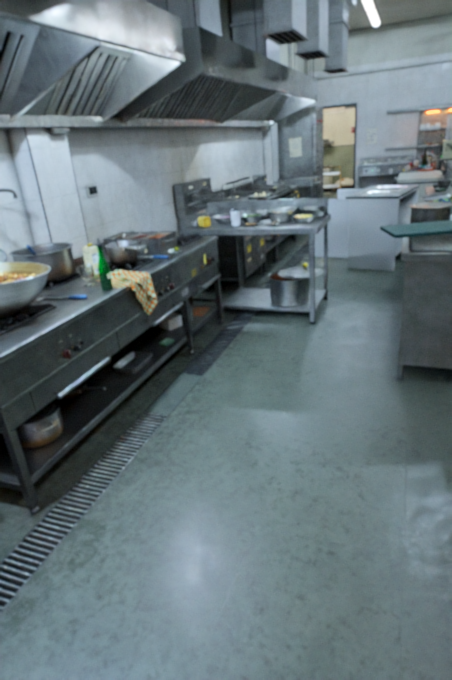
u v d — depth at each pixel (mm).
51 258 2757
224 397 3021
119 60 3085
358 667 1432
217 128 5893
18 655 1558
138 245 3372
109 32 2284
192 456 2476
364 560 1786
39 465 2239
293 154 8115
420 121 9635
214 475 2319
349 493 2123
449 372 3073
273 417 2756
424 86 9399
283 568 1784
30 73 2477
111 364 3240
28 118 2760
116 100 3304
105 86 3106
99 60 2932
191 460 2445
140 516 2102
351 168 13196
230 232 3983
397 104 9689
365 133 10116
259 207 4501
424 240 2650
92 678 1469
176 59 2936
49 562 1906
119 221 4043
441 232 2584
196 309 4168
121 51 3026
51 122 2936
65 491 2303
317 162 8157
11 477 2172
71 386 2260
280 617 1603
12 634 1629
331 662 1452
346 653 1473
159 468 2406
